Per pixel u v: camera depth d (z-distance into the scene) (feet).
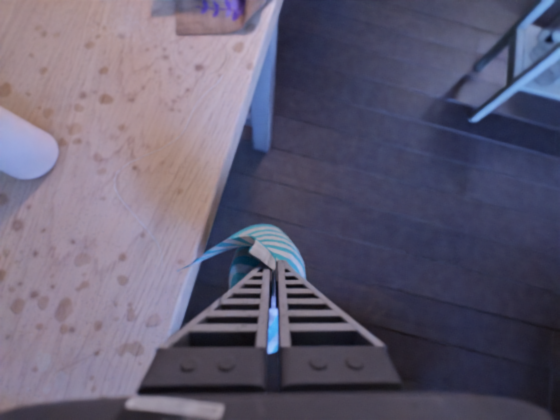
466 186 4.075
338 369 0.243
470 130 4.282
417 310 3.640
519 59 3.649
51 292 0.958
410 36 4.581
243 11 1.253
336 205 3.864
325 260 3.690
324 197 3.876
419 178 4.045
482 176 4.130
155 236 1.023
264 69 2.437
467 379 3.503
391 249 3.798
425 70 4.459
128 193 1.050
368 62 4.411
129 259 1.000
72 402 0.194
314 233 3.757
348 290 3.630
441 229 3.904
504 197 4.083
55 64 1.140
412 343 3.546
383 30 4.567
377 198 3.931
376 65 4.410
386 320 3.584
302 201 3.840
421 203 3.964
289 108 4.131
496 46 4.109
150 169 1.076
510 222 4.004
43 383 0.899
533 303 3.775
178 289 0.990
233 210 3.742
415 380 3.491
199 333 0.290
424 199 3.981
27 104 1.095
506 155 4.234
